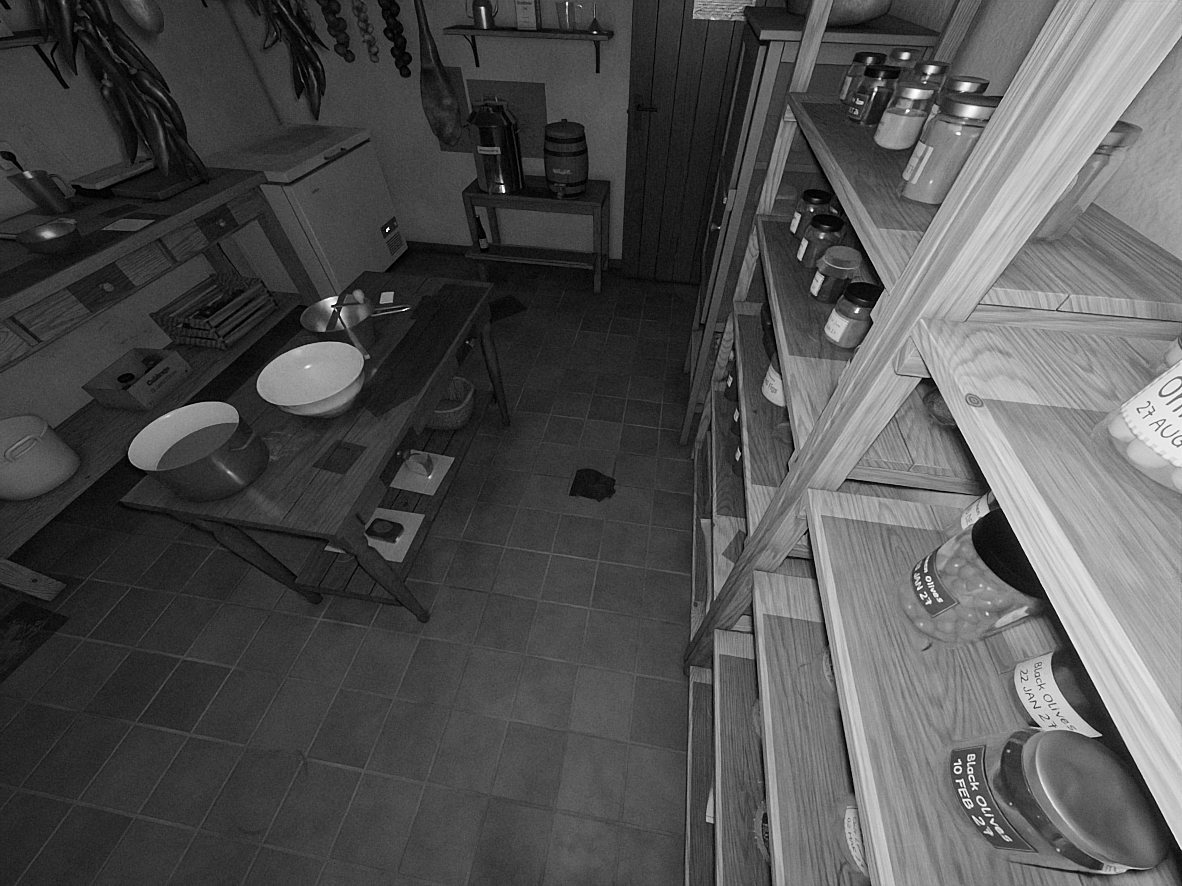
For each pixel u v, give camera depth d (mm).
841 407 544
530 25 2304
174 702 1422
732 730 957
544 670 1500
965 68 927
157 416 1996
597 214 2718
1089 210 572
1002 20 833
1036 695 402
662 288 3197
